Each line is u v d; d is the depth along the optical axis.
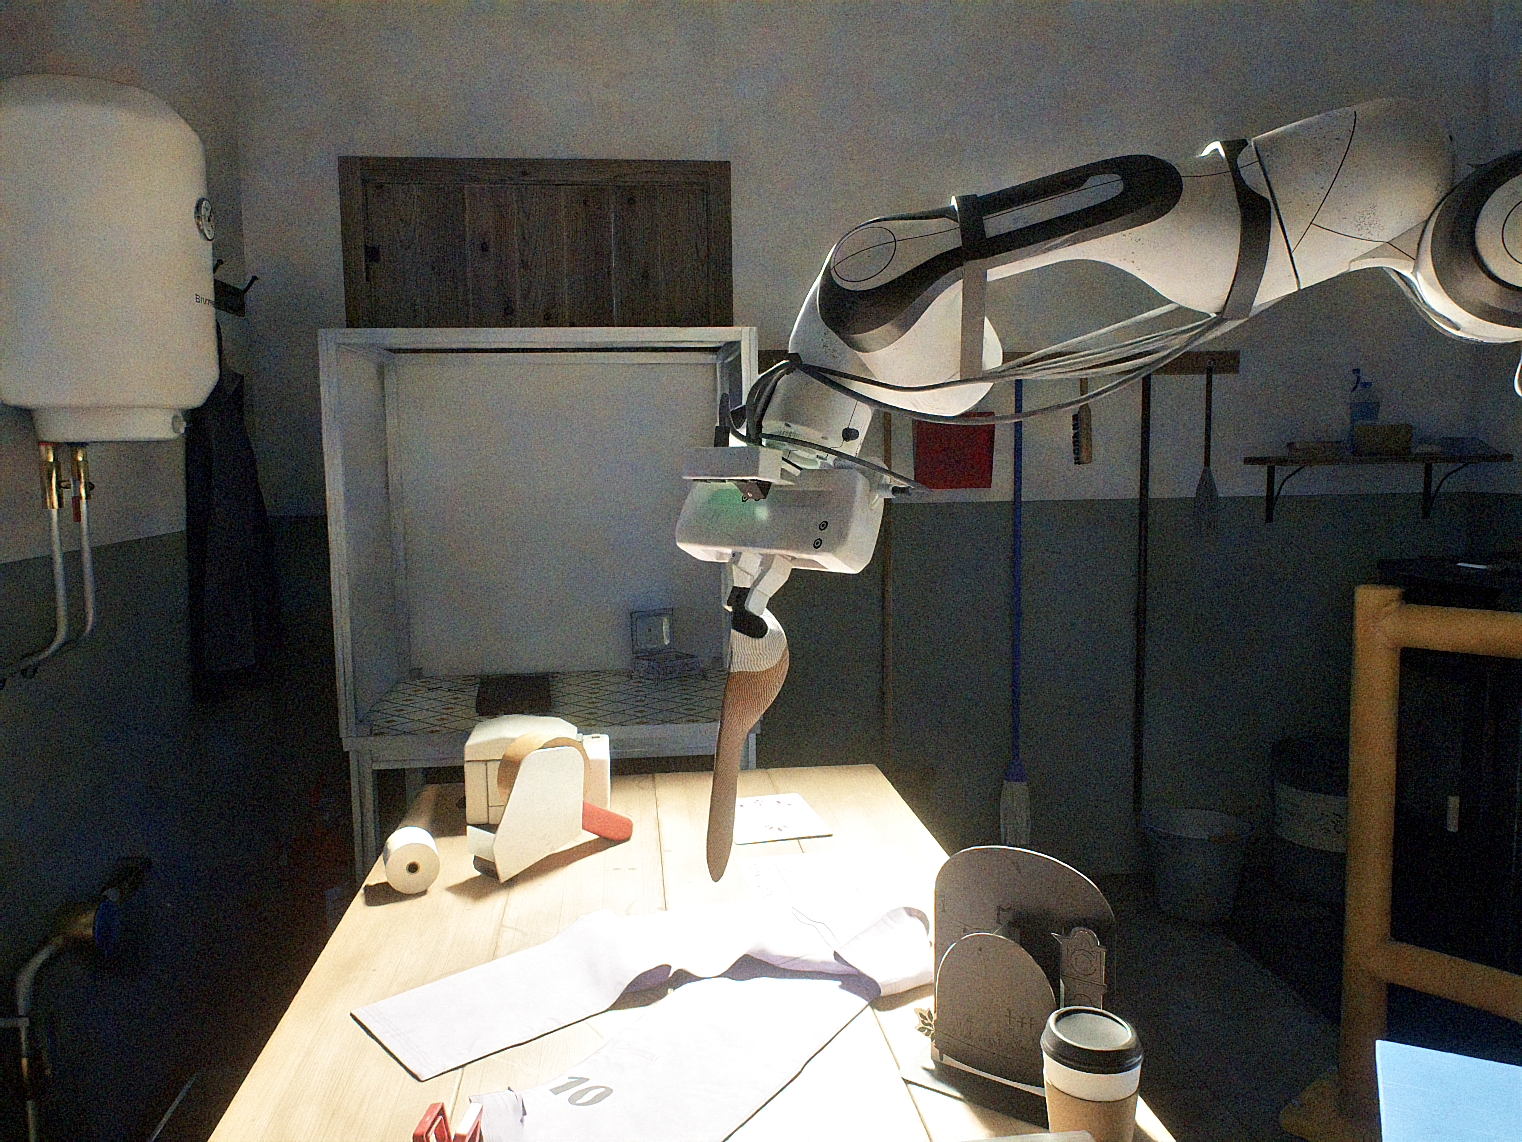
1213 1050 2.556
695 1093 0.887
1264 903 3.363
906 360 0.857
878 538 3.415
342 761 3.309
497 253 3.213
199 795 2.708
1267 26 3.385
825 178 3.289
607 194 3.229
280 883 2.937
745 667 0.905
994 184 3.344
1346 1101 2.231
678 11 3.198
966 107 3.312
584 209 3.227
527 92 3.176
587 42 3.179
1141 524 3.445
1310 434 3.531
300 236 3.149
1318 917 3.254
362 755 2.509
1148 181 0.768
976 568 3.458
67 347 1.700
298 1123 0.861
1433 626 2.039
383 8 3.112
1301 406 3.518
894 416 3.382
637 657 3.051
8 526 1.903
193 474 2.661
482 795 1.531
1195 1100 2.363
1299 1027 2.650
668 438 3.150
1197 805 3.617
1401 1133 0.861
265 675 2.773
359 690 2.651
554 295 3.242
